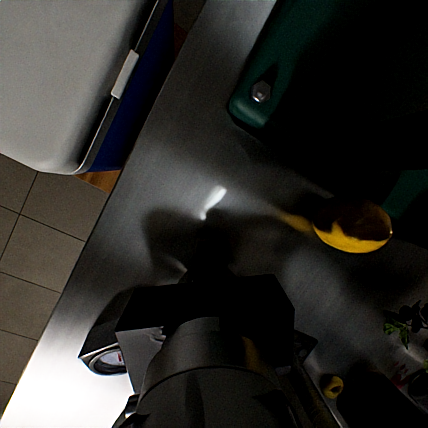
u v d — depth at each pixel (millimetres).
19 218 896
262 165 222
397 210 228
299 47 173
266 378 96
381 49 184
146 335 129
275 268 255
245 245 241
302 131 190
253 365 97
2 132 261
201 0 814
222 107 202
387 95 195
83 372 247
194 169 212
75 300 225
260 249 246
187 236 228
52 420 257
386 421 271
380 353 323
